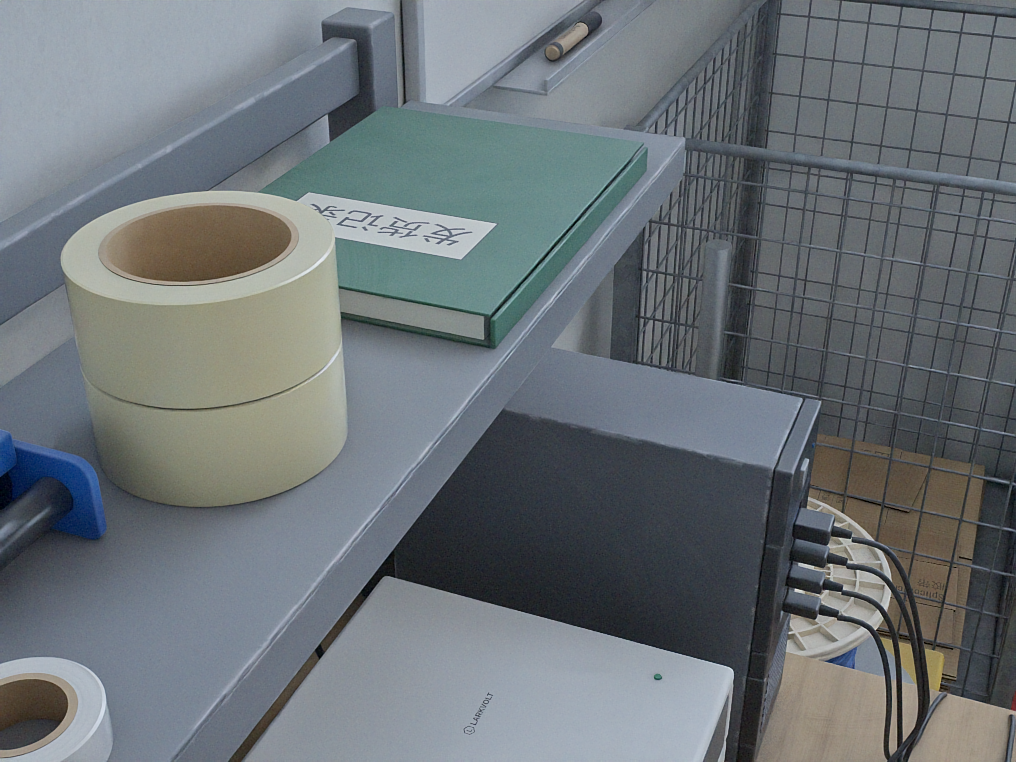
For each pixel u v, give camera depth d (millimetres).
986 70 2217
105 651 486
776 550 916
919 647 968
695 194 2063
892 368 2687
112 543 541
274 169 973
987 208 2463
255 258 602
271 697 502
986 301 2547
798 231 2625
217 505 561
